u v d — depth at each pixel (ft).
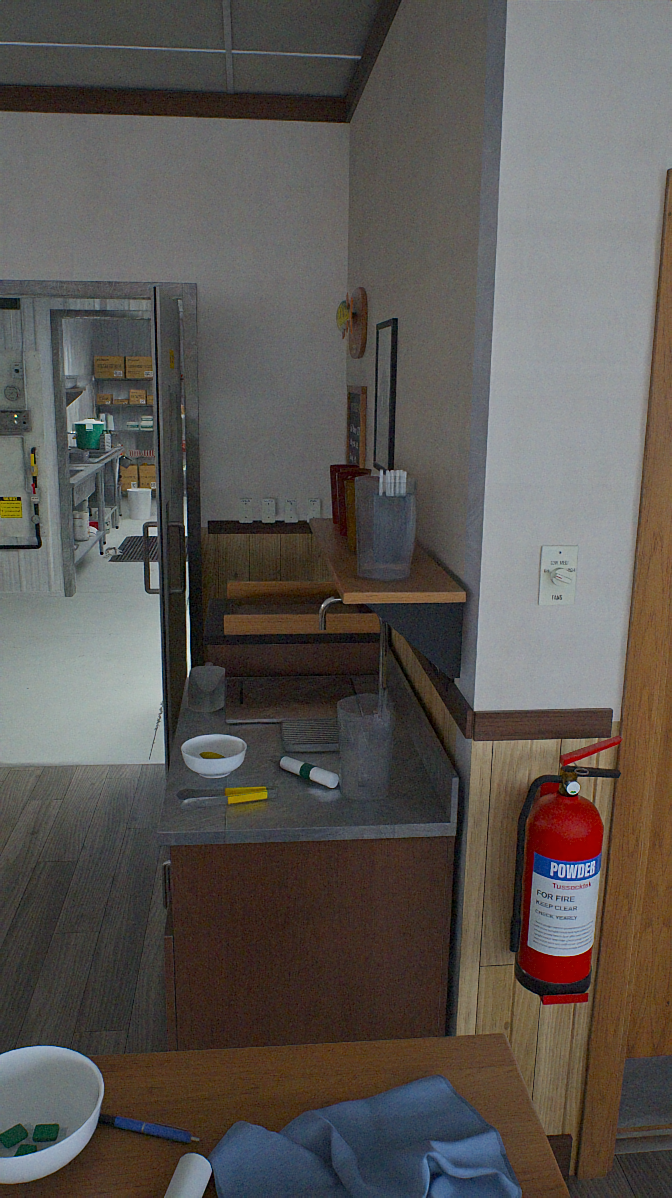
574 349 5.534
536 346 5.507
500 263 5.375
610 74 5.189
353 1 9.224
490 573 5.808
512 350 5.499
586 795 6.239
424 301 7.512
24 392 23.523
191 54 10.839
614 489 5.760
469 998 6.525
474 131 5.819
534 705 6.047
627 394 5.629
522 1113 3.145
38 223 12.509
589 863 5.684
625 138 5.279
